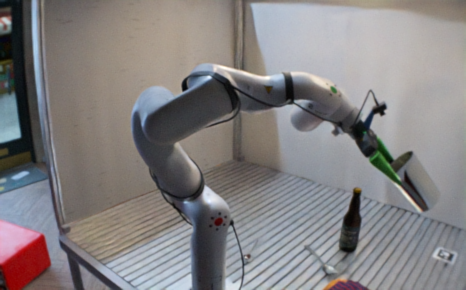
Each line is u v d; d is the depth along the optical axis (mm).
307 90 784
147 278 1188
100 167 1538
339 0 1494
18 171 4460
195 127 732
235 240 1394
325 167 1818
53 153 1324
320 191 1799
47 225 3268
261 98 796
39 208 3569
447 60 1267
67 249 1370
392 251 1303
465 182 1365
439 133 1390
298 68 1746
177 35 1633
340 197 1716
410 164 867
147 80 1587
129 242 1380
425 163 1474
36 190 3957
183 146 1860
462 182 1374
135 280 1177
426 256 1259
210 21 1747
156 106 709
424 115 1417
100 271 1220
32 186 4056
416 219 1531
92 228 1469
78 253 1312
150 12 1486
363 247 1335
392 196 1622
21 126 4480
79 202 1510
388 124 1537
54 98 1299
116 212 1591
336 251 1317
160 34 1556
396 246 1333
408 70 1397
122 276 1196
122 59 1467
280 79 798
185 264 1259
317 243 1367
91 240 1396
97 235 1421
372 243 1356
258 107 808
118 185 1641
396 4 1329
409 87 1419
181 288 1118
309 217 1547
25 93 4373
